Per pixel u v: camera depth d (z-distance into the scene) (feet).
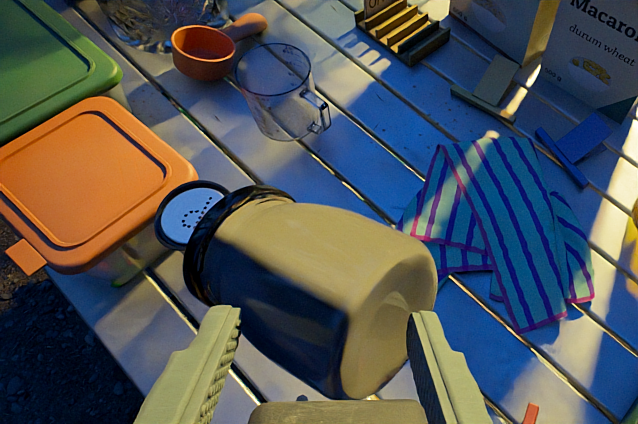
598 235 1.703
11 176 1.305
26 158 1.337
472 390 0.526
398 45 1.978
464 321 1.494
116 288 1.432
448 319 1.492
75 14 1.968
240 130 1.766
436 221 1.603
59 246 1.220
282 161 1.718
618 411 1.407
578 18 1.777
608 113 1.983
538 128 1.874
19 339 3.457
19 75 1.496
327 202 1.654
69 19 1.950
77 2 2.003
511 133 1.897
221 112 1.798
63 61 1.542
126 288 1.435
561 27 1.848
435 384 0.531
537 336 1.495
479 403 0.507
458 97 1.963
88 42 1.593
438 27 2.110
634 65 1.762
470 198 1.663
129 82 1.822
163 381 0.466
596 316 1.552
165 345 1.366
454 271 1.531
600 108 1.991
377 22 2.081
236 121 1.785
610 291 1.599
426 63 2.053
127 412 3.293
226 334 0.564
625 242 1.700
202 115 1.782
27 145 1.355
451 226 1.591
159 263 1.484
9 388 3.288
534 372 1.438
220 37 1.878
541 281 1.544
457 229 1.588
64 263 1.203
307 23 2.097
